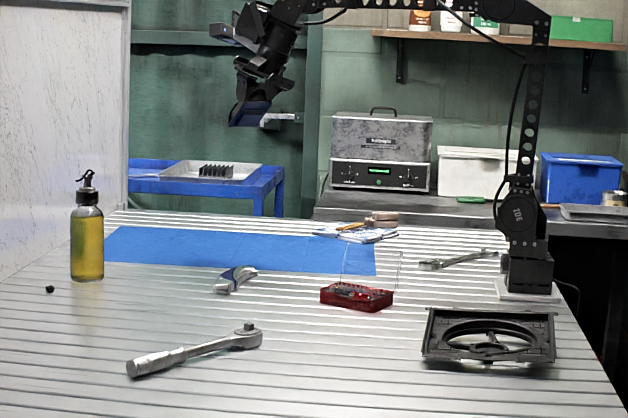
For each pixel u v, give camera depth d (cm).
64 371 138.0
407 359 149.4
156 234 231.9
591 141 322.8
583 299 325.7
